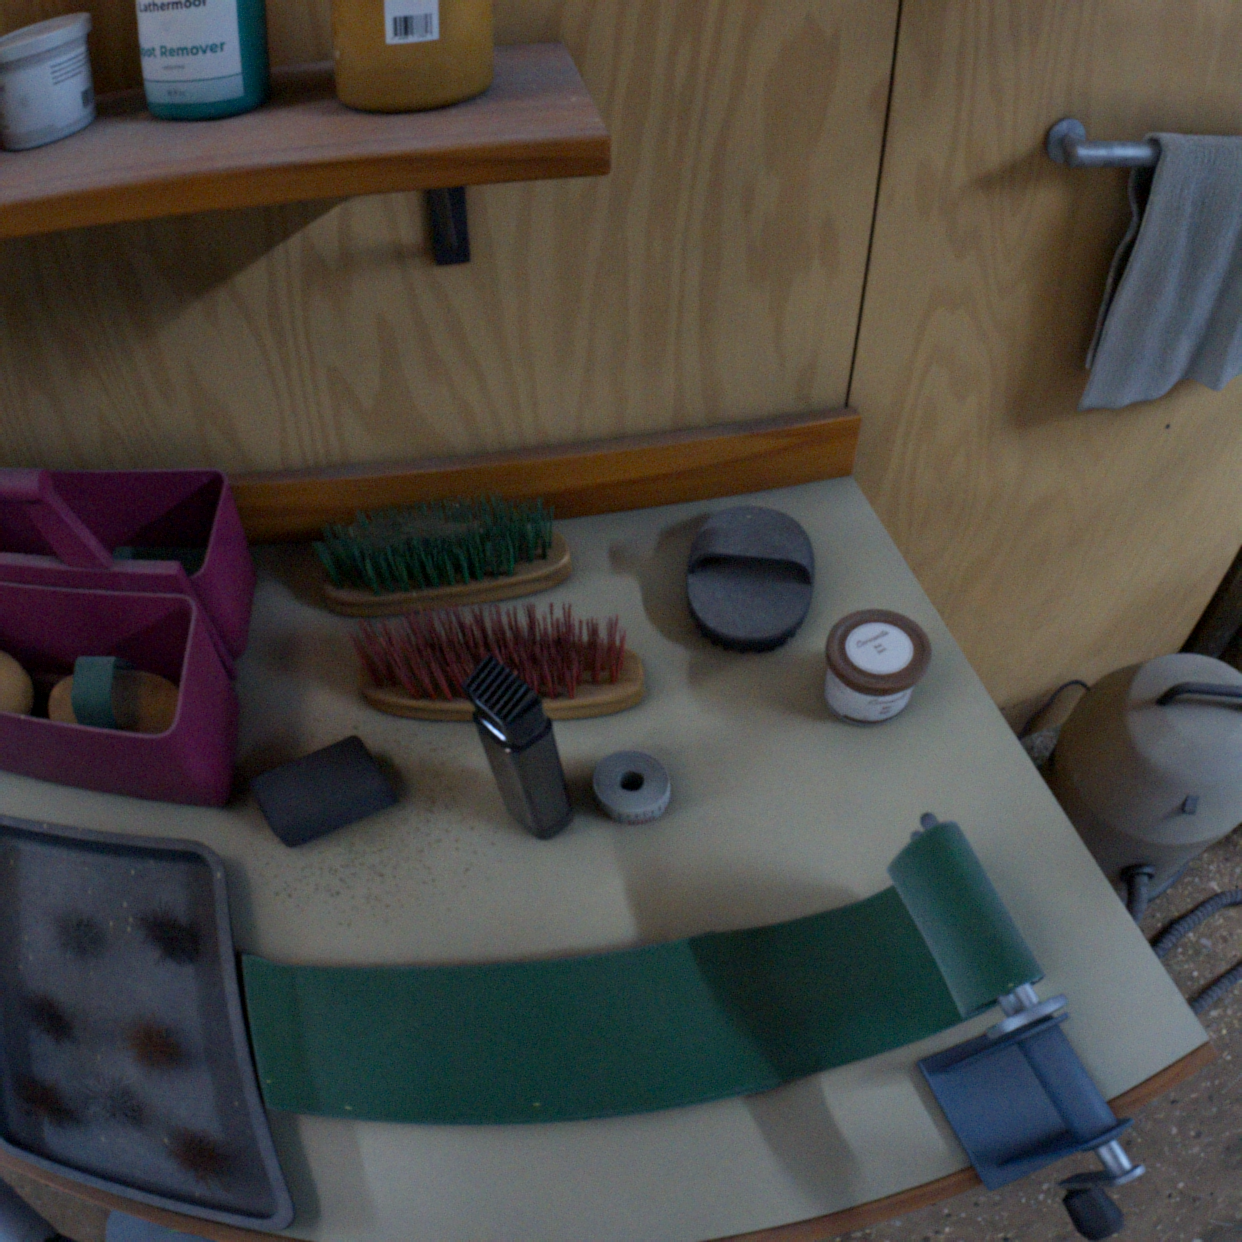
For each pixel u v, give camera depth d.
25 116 0.328
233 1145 0.160
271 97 0.409
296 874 0.363
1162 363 0.789
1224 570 1.217
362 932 0.339
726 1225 0.191
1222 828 0.838
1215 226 0.717
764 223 0.637
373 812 0.417
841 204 0.649
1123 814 0.878
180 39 0.348
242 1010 0.247
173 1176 0.113
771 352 0.695
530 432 0.660
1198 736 0.886
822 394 0.733
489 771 0.468
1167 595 1.174
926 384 0.767
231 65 0.363
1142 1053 0.277
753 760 0.499
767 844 0.441
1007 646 1.065
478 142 0.354
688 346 0.667
